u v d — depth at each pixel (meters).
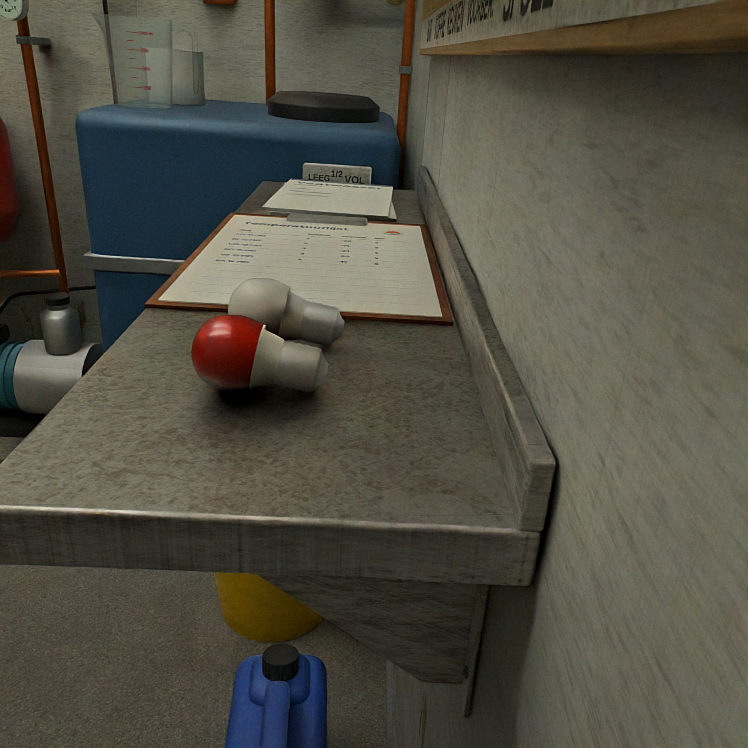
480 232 0.495
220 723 1.087
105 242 1.253
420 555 0.287
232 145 1.182
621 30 0.179
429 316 0.505
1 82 1.603
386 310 0.509
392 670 1.081
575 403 0.258
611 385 0.222
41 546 0.285
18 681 1.138
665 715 0.175
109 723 1.078
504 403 0.321
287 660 0.894
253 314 0.421
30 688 1.128
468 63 0.614
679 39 0.145
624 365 0.212
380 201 0.873
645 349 0.198
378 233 0.731
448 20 0.620
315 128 1.187
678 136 0.185
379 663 1.209
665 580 0.178
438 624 0.421
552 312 0.296
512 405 0.311
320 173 1.186
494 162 0.456
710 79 0.170
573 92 0.285
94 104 1.621
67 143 1.658
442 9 0.685
